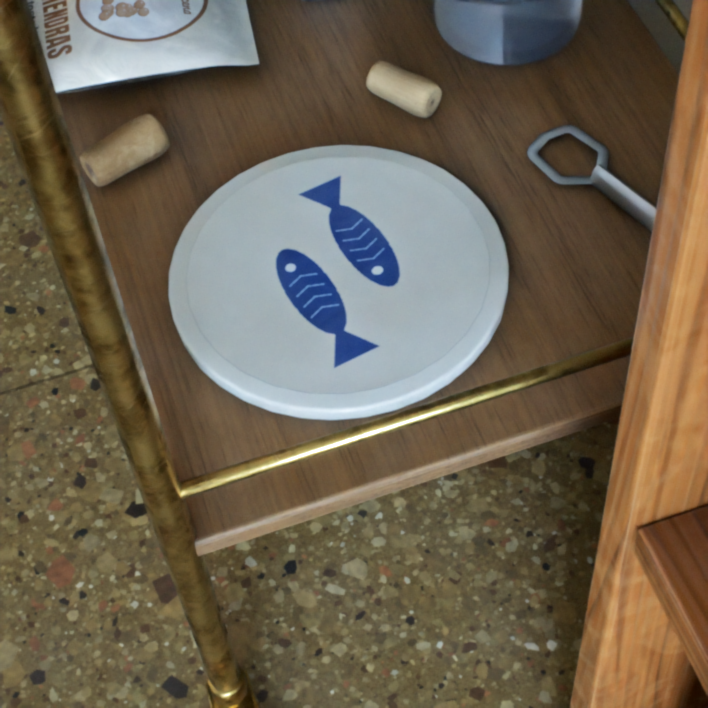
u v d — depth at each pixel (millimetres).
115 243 769
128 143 782
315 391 693
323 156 785
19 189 1138
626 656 635
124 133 784
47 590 927
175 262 746
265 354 708
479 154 793
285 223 758
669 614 523
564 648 885
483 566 921
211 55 822
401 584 916
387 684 877
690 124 366
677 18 786
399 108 818
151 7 831
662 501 519
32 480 977
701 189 376
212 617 719
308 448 635
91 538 948
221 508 669
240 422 697
